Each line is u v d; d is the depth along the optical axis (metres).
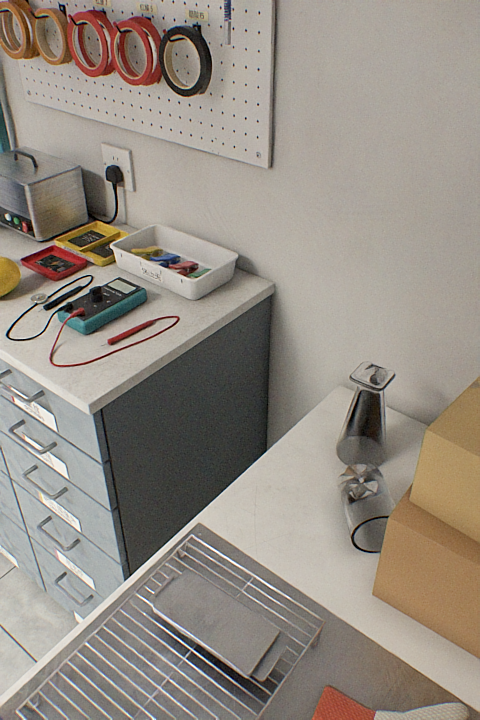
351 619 0.832
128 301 1.118
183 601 0.807
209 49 1.014
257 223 1.176
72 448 1.068
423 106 0.879
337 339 1.185
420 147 0.909
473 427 0.716
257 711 0.738
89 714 0.736
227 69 1.040
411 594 0.808
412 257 1.002
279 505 0.984
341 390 1.207
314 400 1.305
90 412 0.941
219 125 1.106
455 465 0.707
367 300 1.098
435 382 1.088
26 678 0.771
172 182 1.269
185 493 1.262
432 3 0.810
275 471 1.041
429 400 1.115
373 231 1.025
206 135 1.136
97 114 1.295
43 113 1.430
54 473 1.176
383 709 0.740
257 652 0.754
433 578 0.768
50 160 1.367
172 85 1.076
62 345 1.050
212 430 1.251
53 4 1.226
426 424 1.145
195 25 1.036
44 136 1.468
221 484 1.369
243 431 1.356
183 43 1.072
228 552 0.914
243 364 1.249
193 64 1.080
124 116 1.247
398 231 0.996
